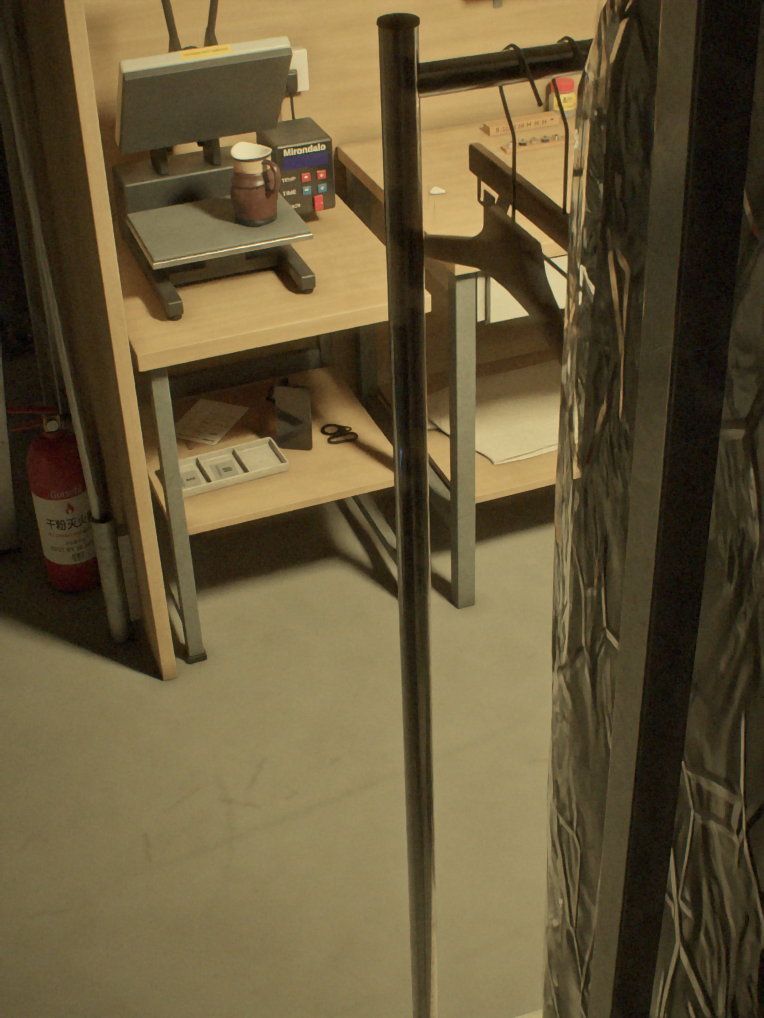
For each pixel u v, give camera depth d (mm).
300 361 3255
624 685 636
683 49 472
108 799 2624
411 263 1083
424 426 1169
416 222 1067
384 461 2941
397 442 1175
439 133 3121
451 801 2597
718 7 459
